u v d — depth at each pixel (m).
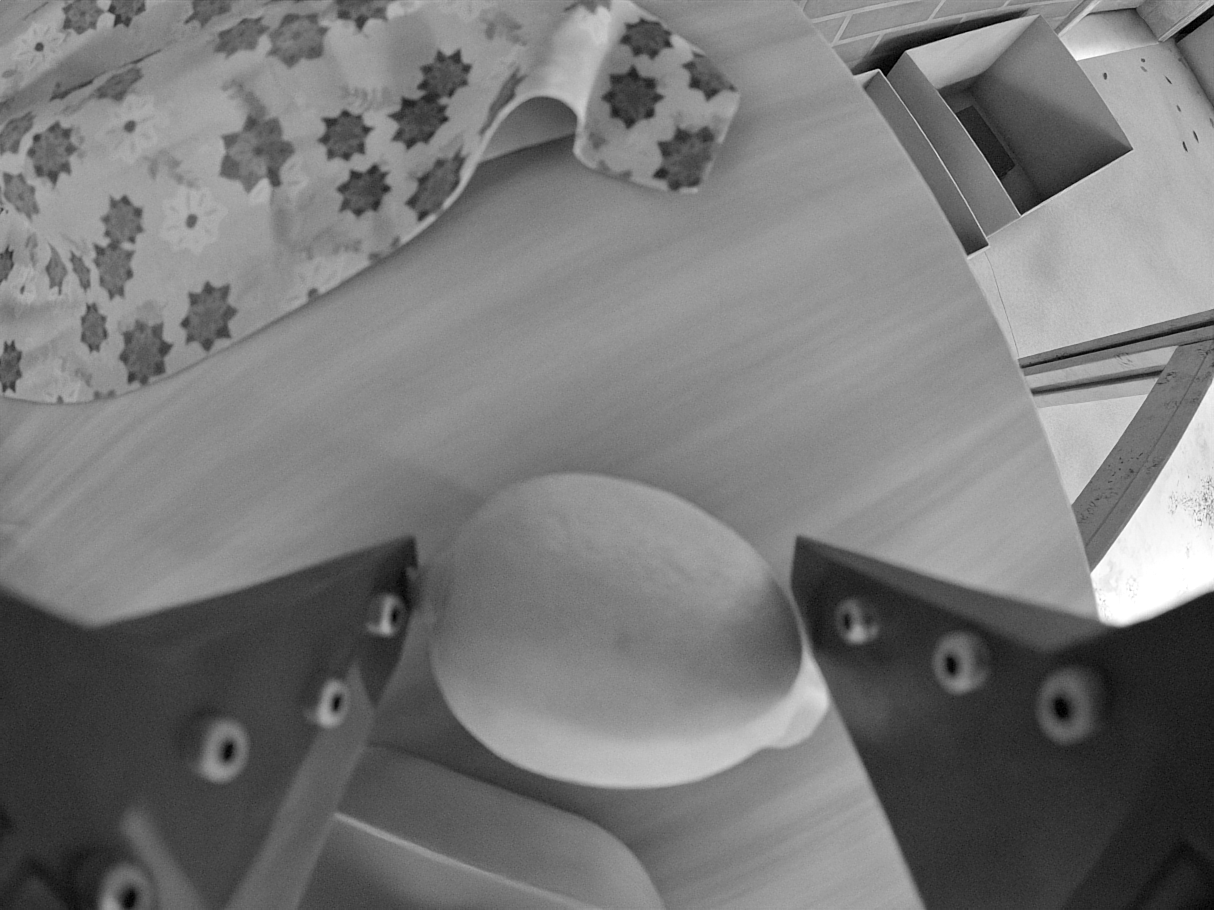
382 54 0.110
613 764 0.072
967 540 0.119
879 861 0.119
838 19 0.614
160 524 0.121
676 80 0.112
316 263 0.118
